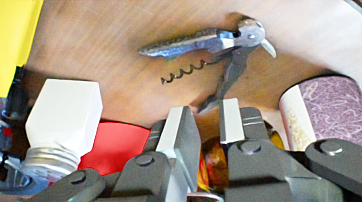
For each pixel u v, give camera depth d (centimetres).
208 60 22.9
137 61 23.2
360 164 5.9
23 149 31.9
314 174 6.7
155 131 11.0
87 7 18.7
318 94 22.7
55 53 22.5
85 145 22.9
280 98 26.6
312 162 6.5
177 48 20.2
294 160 7.4
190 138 10.7
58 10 18.9
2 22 15.8
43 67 24.0
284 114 25.1
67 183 7.9
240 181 6.4
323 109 21.6
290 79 24.6
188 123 11.1
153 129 11.2
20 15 15.6
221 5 18.4
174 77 23.2
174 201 8.3
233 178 6.6
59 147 21.1
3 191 60.0
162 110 29.2
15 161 42.8
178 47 20.1
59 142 21.3
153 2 18.3
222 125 9.4
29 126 21.6
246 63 22.1
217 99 25.6
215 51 20.3
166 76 24.7
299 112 23.1
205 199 41.1
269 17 19.0
